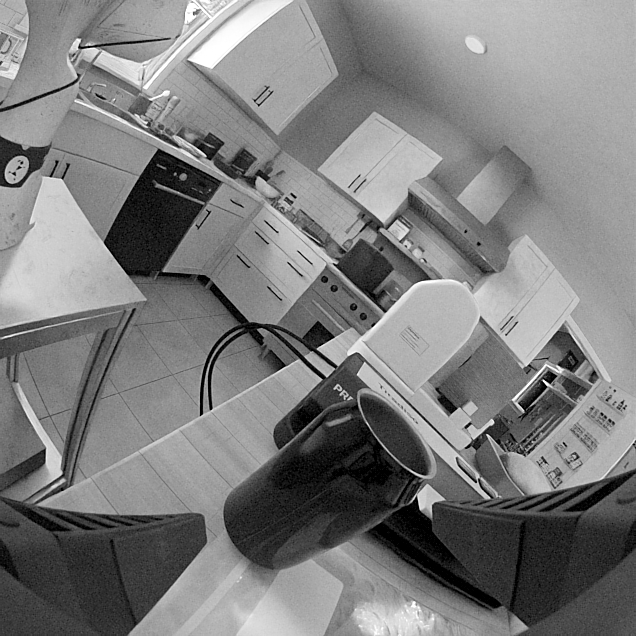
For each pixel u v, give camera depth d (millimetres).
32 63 100
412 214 2548
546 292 1987
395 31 1544
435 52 1520
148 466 146
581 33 437
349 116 2604
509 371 572
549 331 1994
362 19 1598
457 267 2480
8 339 194
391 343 542
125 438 965
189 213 1741
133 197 1282
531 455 2418
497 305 2121
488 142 2154
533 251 1986
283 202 2335
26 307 221
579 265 2115
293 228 2196
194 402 1431
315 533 118
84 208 1063
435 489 231
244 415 252
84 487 103
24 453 423
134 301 397
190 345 1771
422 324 524
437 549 212
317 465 120
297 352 430
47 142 206
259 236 2253
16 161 170
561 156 1467
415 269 2497
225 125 2023
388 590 173
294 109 2019
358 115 2579
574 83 799
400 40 1631
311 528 117
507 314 2102
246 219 2312
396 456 164
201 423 208
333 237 2764
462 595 204
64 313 269
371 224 2641
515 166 1978
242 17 1132
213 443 201
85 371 437
